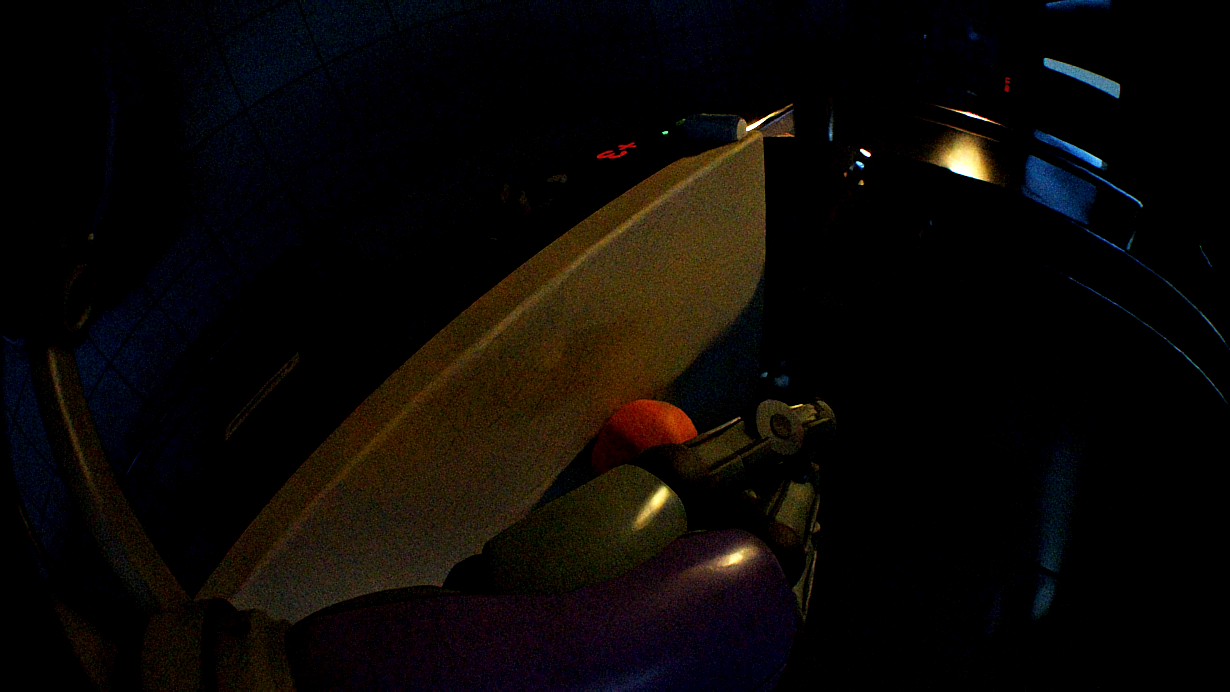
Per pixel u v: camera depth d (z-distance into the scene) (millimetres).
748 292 298
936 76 3216
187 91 294
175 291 440
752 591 57
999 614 391
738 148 209
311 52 469
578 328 162
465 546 155
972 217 274
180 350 480
